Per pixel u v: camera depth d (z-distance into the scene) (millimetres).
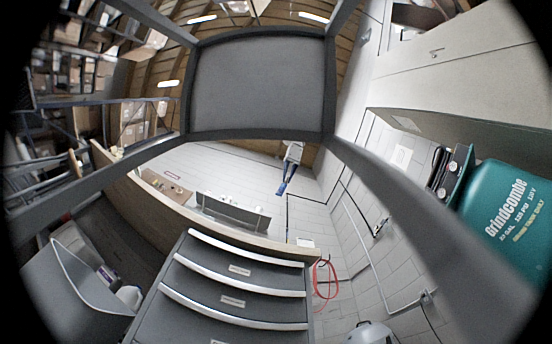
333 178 2504
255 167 2907
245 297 262
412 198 63
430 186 400
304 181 3080
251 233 1375
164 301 113
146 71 1912
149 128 1925
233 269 345
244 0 417
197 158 2376
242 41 231
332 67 254
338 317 589
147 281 323
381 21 774
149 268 424
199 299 187
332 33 184
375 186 116
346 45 2415
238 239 424
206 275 256
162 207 389
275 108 334
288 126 354
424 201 52
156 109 1791
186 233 380
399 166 988
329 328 481
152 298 95
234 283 274
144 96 2643
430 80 251
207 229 411
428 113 346
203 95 305
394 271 598
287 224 1608
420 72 302
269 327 166
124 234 421
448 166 247
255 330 159
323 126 332
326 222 1968
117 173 90
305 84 304
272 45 246
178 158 2084
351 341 224
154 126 1963
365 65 1765
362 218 1369
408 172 852
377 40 1136
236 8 579
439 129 360
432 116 333
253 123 350
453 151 216
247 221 1459
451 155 249
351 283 988
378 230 984
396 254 681
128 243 402
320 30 194
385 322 305
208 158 2546
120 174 97
